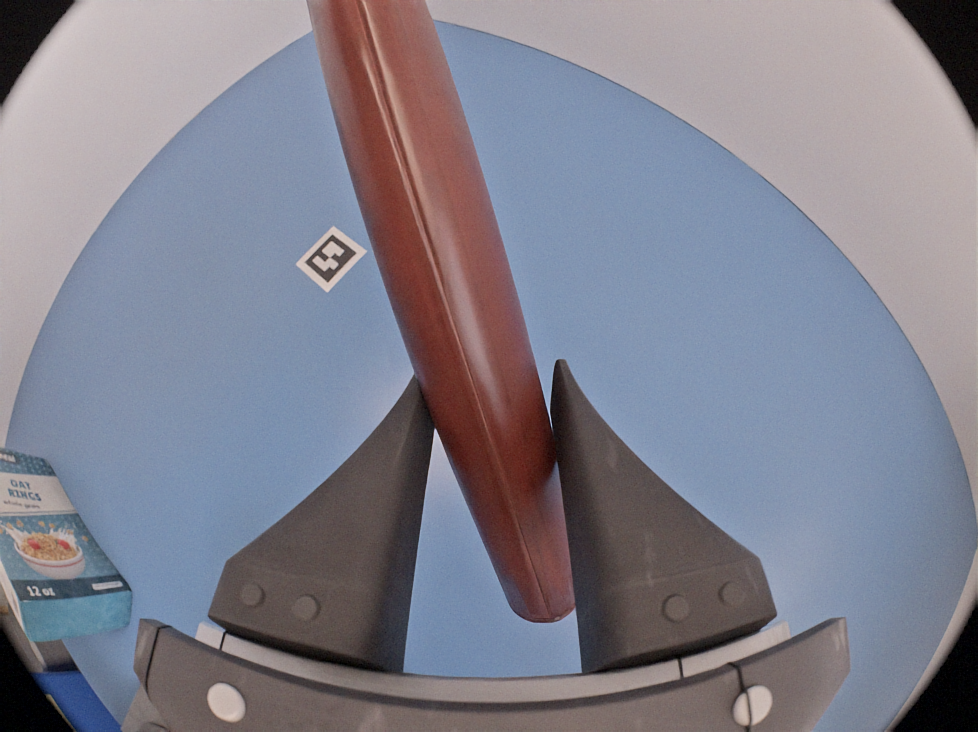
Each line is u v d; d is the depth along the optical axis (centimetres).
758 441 29.2
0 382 27.0
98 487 28.9
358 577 5.4
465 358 7.9
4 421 29.3
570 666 24.9
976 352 17.4
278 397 31.4
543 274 33.7
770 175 36.2
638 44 33.9
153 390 31.9
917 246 22.2
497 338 8.1
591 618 5.5
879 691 15.4
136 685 21.2
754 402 30.1
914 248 22.8
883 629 20.3
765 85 26.6
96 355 33.4
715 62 29.0
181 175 40.5
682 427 29.9
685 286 33.2
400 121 6.2
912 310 28.0
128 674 21.6
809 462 28.3
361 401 31.2
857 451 28.0
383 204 6.9
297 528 6.0
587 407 8.8
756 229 35.1
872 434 28.3
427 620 26.4
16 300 27.3
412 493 8.0
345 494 6.8
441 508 28.8
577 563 7.0
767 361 31.1
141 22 20.7
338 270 34.4
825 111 22.7
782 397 30.1
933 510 23.8
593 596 5.6
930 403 28.4
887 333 31.5
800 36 17.5
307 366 32.1
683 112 38.7
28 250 26.5
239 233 36.4
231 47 40.1
